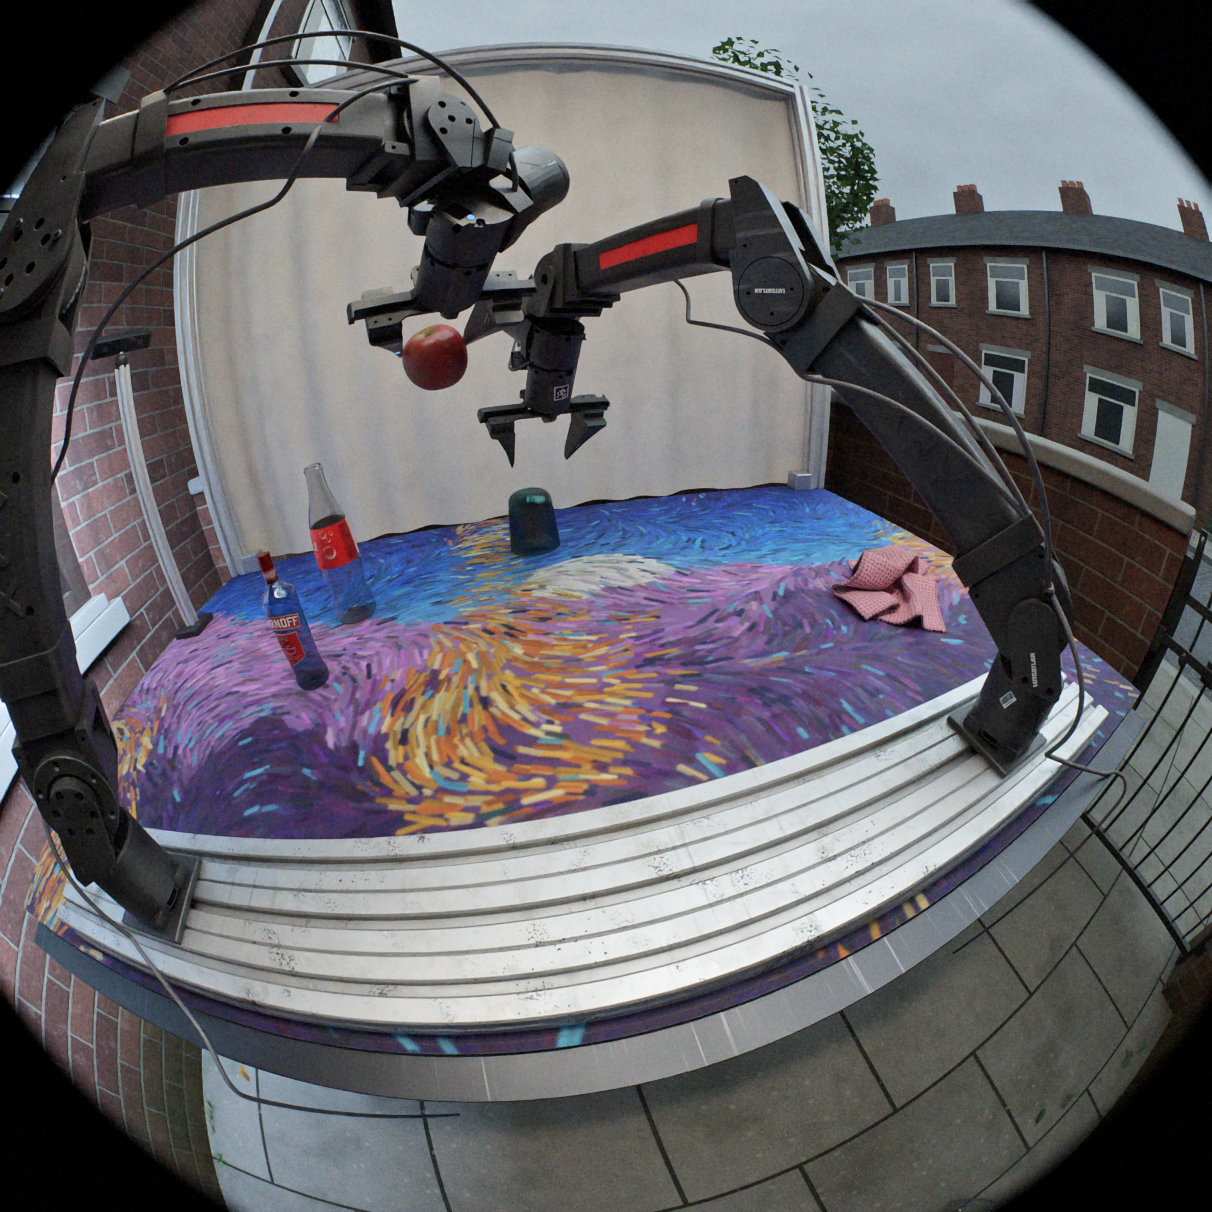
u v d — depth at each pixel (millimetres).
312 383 653
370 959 157
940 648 411
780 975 176
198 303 476
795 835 222
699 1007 167
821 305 221
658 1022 161
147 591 821
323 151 124
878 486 1448
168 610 915
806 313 227
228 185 381
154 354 762
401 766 328
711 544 681
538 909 199
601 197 607
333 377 655
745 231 221
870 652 421
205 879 172
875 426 237
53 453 414
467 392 733
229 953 133
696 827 234
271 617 364
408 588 611
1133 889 441
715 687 399
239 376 604
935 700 295
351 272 579
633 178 598
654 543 695
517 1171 311
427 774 322
